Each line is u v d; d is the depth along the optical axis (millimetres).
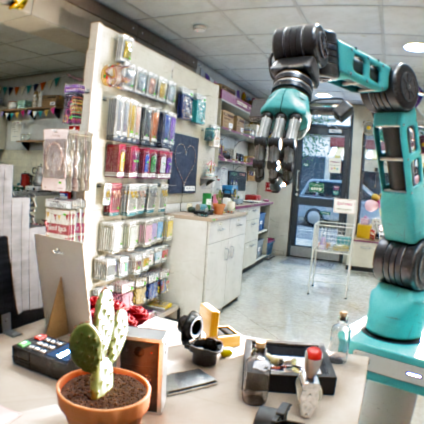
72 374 492
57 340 717
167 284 3424
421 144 5896
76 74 5292
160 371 565
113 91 2732
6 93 5844
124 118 2674
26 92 5671
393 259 891
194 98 3748
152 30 3664
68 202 2379
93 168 2638
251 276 5420
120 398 455
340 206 4516
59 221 2413
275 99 571
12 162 5824
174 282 3540
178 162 3635
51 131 2344
